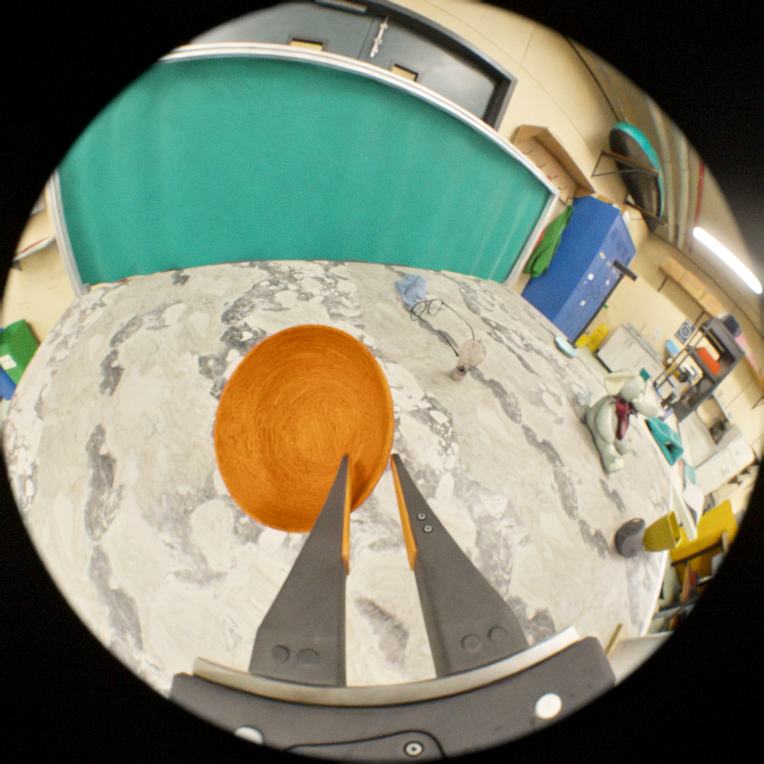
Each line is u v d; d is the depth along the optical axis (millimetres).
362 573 195
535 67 422
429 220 735
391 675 114
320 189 529
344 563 60
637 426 600
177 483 194
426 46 415
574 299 1717
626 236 1249
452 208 731
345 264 718
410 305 610
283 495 129
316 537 64
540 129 700
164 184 306
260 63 178
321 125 382
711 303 1186
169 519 163
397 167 546
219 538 175
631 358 2680
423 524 71
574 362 746
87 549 81
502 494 301
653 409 326
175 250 448
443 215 741
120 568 96
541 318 972
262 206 497
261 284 516
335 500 84
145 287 400
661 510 324
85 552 77
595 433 439
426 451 325
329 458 151
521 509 287
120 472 164
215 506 196
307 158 444
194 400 271
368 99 348
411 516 75
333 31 289
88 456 148
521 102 663
